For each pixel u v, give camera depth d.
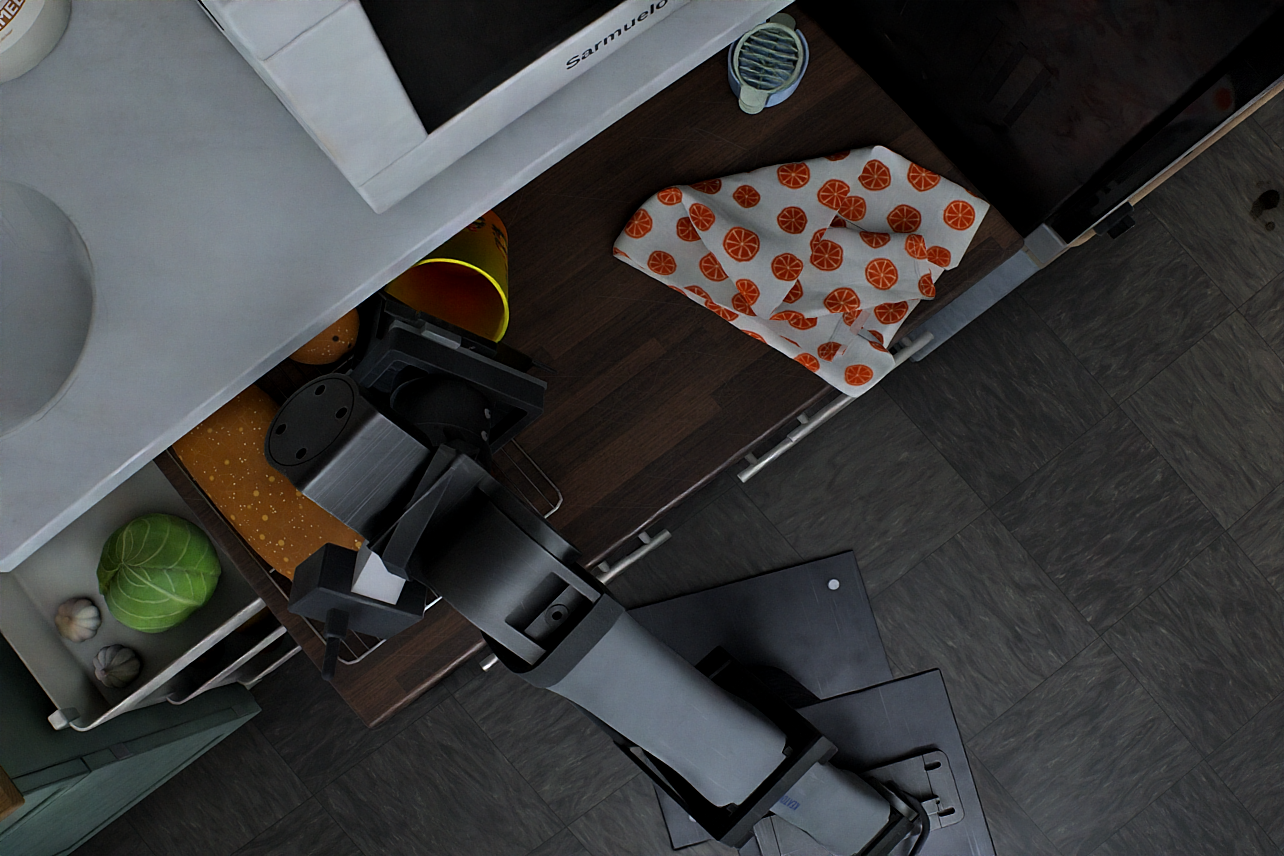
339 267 0.625
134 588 1.215
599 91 0.637
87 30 0.642
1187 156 1.205
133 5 0.643
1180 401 2.015
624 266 1.117
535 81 0.591
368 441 0.548
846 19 1.139
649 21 0.615
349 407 0.553
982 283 1.470
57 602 1.336
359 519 0.566
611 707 0.600
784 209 1.104
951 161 1.133
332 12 0.419
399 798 1.936
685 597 1.963
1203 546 1.986
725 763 0.645
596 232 1.121
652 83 0.639
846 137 1.132
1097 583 1.979
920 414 2.010
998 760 1.945
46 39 0.628
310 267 0.625
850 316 1.102
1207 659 1.964
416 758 1.943
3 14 0.582
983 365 2.020
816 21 1.149
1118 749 1.947
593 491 1.093
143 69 0.639
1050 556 1.984
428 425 0.630
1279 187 2.060
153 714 1.487
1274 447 2.006
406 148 0.562
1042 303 2.033
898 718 1.063
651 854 1.927
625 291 1.114
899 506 1.993
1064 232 1.096
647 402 1.102
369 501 0.564
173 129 0.634
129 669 1.301
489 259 0.746
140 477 1.354
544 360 1.107
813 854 1.039
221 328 0.622
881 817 0.886
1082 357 2.023
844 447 2.004
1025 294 2.035
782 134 1.132
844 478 1.998
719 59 1.141
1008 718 1.953
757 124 1.133
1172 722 1.952
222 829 1.927
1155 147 0.871
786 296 1.099
